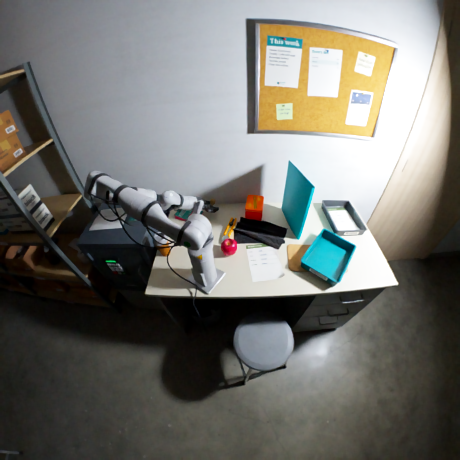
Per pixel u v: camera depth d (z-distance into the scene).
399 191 1.095
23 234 0.890
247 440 0.870
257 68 0.682
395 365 1.044
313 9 0.494
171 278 0.880
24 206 0.699
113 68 0.670
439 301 1.300
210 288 0.825
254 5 0.508
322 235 0.994
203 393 1.087
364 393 0.966
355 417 0.872
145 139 0.938
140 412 0.985
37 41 0.501
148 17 0.531
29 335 1.287
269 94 0.765
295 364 1.181
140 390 1.089
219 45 0.631
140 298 1.386
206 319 1.236
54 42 0.529
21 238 0.867
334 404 0.958
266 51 0.633
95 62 0.638
